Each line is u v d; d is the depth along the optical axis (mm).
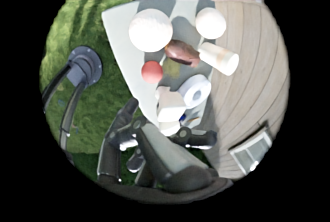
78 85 645
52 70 533
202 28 229
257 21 225
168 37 188
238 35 397
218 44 591
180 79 382
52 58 477
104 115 1238
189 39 298
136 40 173
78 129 1157
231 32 438
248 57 383
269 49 221
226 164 715
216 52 263
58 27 367
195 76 375
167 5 213
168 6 216
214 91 823
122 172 1526
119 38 220
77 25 526
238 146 511
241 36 379
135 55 264
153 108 419
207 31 225
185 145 70
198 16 223
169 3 211
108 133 68
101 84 977
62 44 510
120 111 96
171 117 275
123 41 229
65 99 805
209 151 1228
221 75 676
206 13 197
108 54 845
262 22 196
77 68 629
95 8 534
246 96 461
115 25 197
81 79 699
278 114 176
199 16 218
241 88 497
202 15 208
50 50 406
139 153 74
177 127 338
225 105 705
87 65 682
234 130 613
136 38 169
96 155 1892
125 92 1153
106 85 1011
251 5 201
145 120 58
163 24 160
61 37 463
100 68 839
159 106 271
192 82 359
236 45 442
